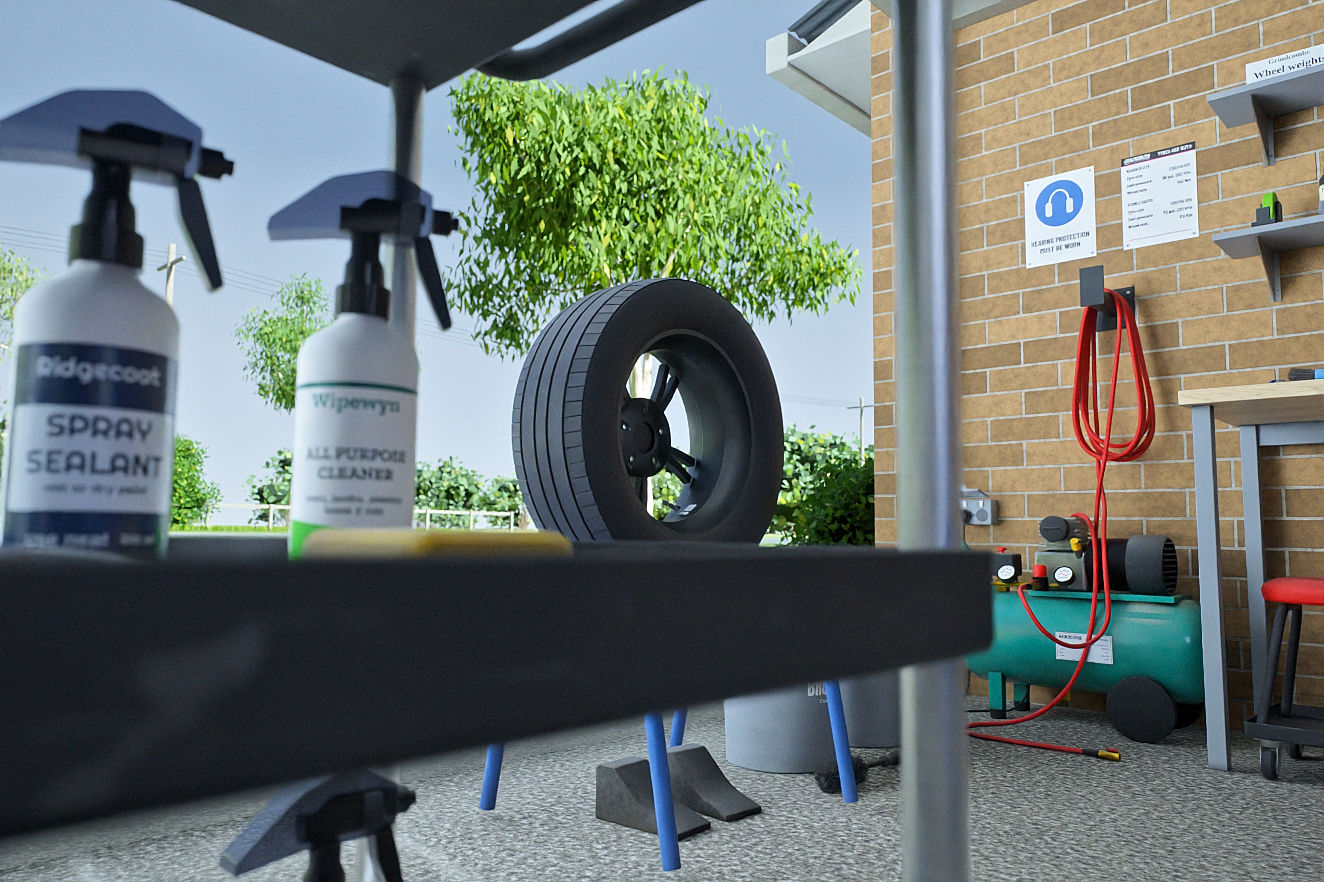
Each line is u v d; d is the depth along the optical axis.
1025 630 2.760
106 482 0.450
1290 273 2.702
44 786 0.136
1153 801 1.957
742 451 2.029
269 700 0.160
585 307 1.784
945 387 0.380
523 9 0.591
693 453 2.127
